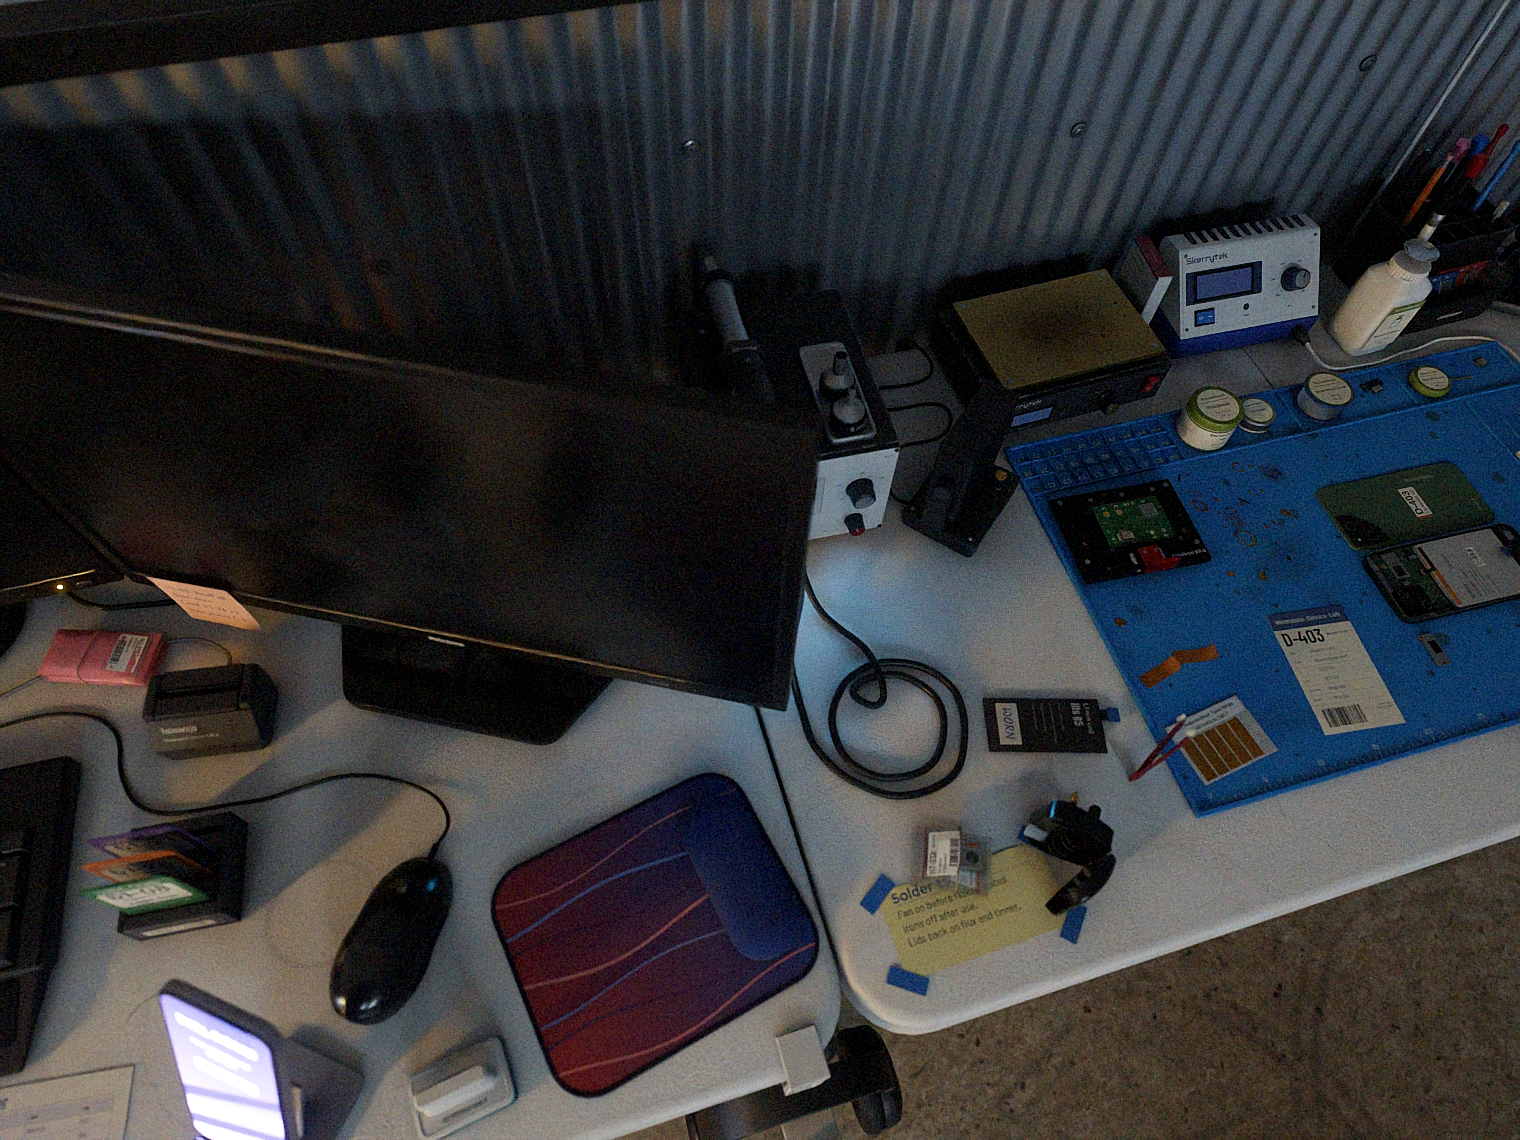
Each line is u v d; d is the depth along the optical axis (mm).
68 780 705
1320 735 762
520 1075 626
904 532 858
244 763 732
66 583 731
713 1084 626
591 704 764
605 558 565
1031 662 792
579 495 513
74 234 661
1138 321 910
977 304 917
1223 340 964
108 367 501
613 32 657
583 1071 625
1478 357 985
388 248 743
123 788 719
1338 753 754
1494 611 826
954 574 836
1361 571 844
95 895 601
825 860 703
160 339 471
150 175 644
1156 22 775
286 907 677
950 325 920
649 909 679
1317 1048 1448
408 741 744
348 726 749
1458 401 953
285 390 486
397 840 704
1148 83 820
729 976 657
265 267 729
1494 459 915
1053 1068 1425
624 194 762
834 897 690
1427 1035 1461
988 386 788
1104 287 934
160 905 641
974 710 769
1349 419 937
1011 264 960
